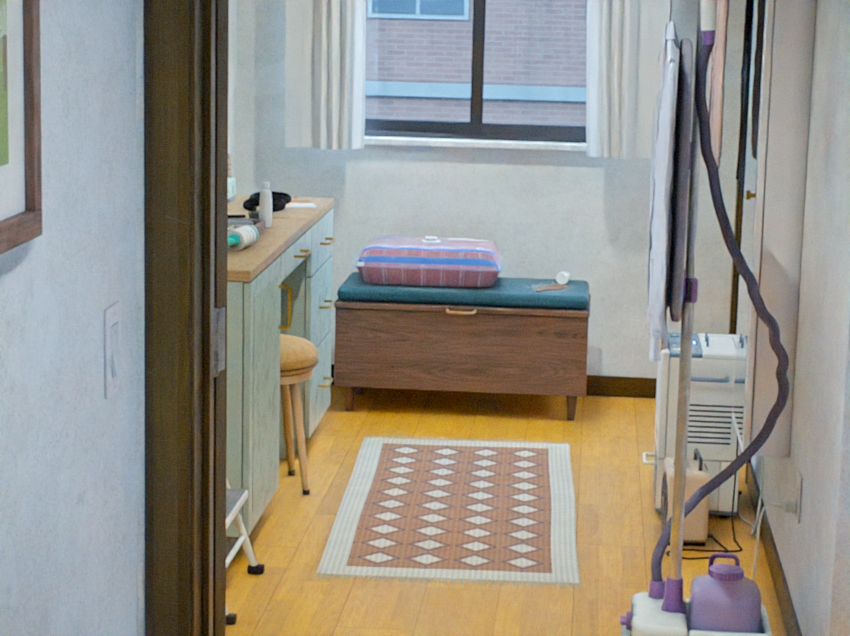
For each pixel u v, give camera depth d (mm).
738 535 5629
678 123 4187
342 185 7341
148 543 2663
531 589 5103
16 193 2028
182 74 2542
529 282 7130
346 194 7346
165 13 2529
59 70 2200
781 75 4833
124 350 2559
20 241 2012
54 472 2245
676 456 4365
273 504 5833
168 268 2588
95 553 2449
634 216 7262
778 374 4387
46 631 2237
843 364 4027
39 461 2181
